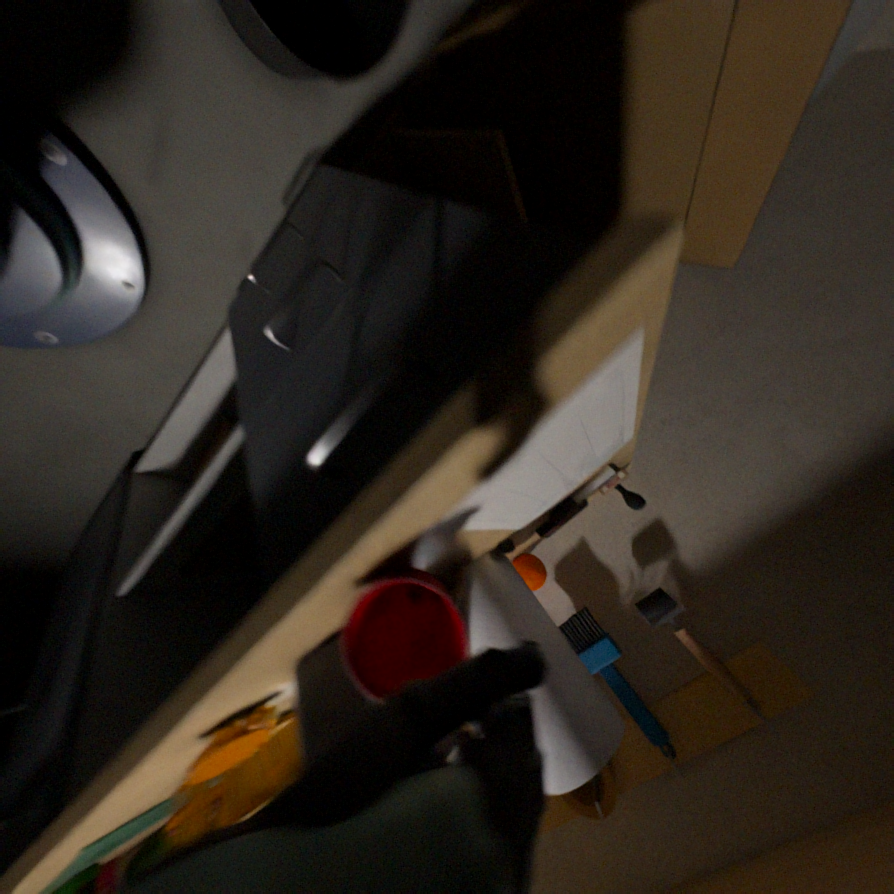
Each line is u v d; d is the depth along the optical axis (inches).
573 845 20.01
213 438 34.54
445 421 6.99
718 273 25.29
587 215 22.99
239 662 8.75
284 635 8.76
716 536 20.54
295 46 21.74
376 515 7.36
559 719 11.79
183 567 26.28
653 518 22.82
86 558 30.23
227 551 27.24
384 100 26.19
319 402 12.55
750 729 17.31
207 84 20.99
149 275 25.98
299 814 2.79
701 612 19.86
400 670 8.97
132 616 24.52
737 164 18.30
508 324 7.97
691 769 18.11
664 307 7.04
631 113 15.77
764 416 20.98
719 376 23.12
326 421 11.77
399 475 7.32
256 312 21.90
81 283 23.10
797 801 15.76
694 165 15.81
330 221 18.60
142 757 10.29
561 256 7.65
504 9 19.58
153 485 33.73
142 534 29.37
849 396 18.99
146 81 19.71
